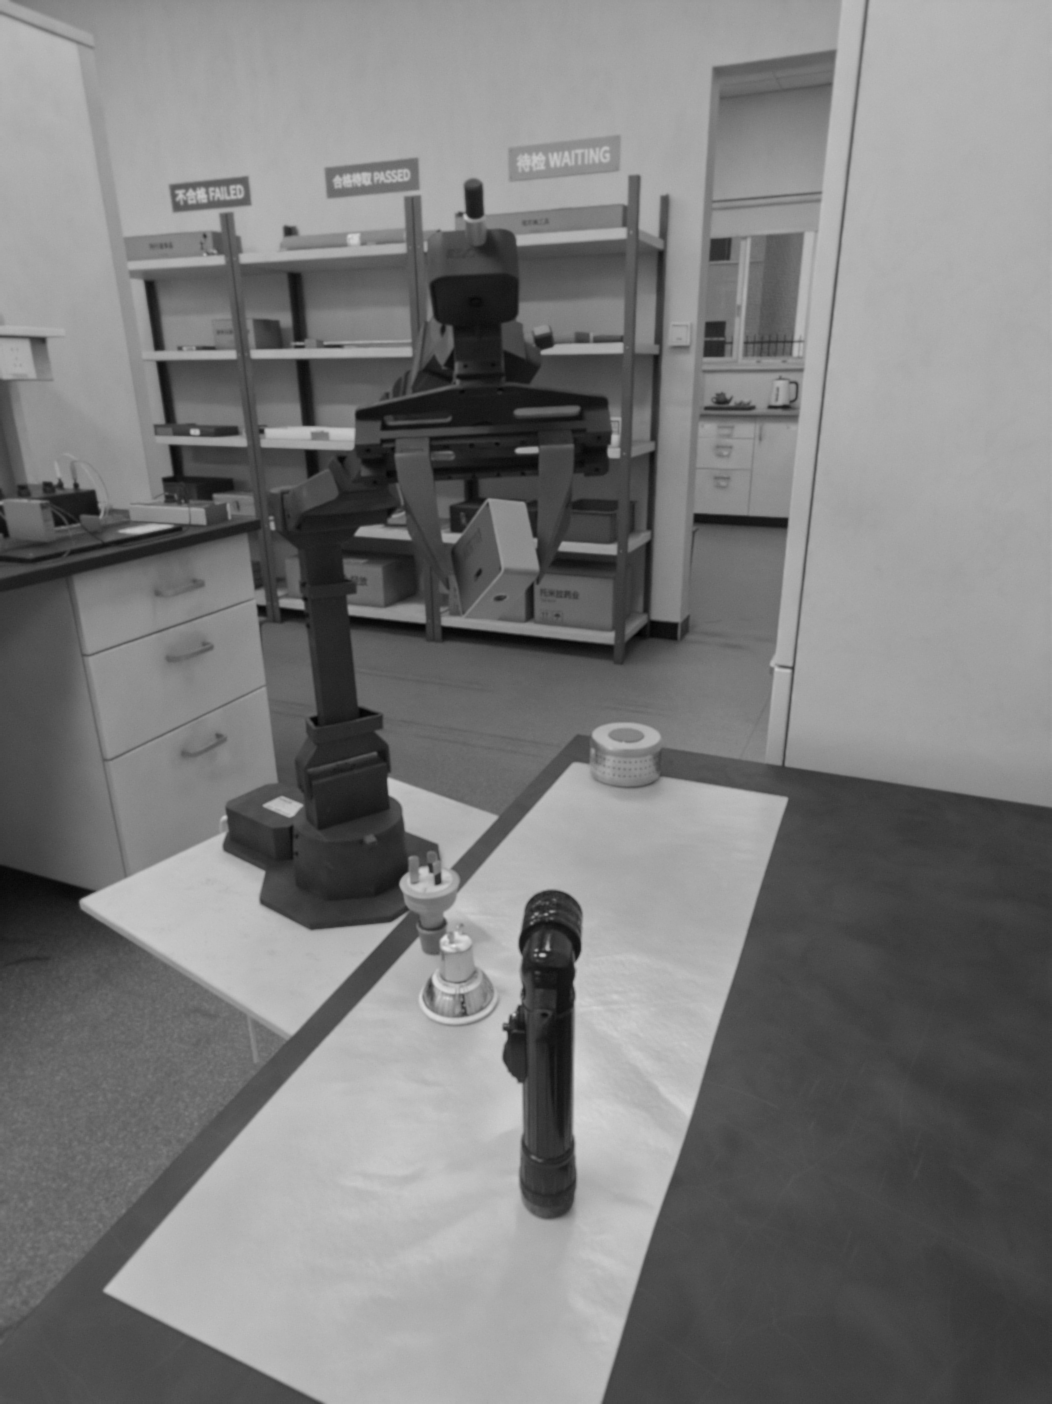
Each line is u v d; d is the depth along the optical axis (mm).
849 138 717
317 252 3634
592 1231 408
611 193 3525
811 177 6410
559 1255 398
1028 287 702
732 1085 491
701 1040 523
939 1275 389
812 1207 420
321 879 958
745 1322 370
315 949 899
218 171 4165
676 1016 542
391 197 3881
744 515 6903
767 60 3193
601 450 534
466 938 542
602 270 3635
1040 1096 483
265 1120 470
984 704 818
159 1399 346
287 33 3823
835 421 788
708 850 727
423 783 2664
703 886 677
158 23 4039
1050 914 641
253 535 4801
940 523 782
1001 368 727
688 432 3714
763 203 6581
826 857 717
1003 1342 363
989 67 668
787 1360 356
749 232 6706
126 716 1827
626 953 600
